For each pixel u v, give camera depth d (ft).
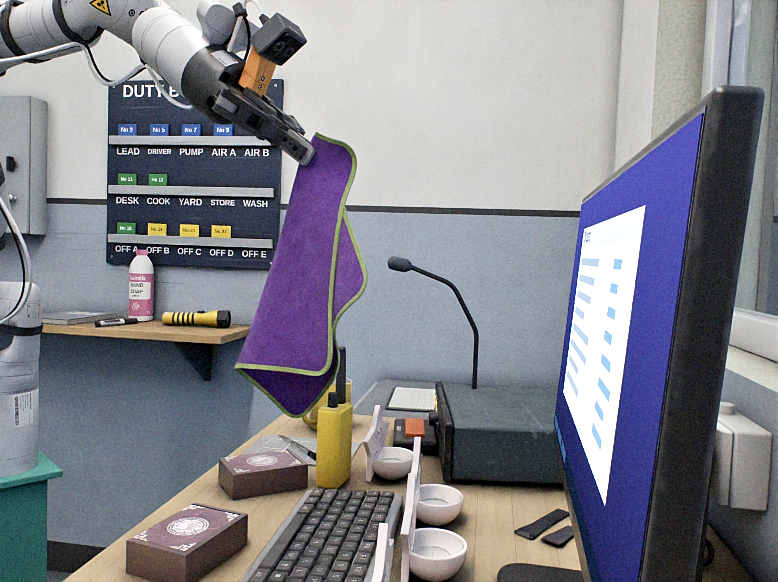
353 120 5.854
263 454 3.038
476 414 3.234
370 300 5.905
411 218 5.801
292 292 2.076
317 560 2.109
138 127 6.172
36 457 3.609
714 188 0.891
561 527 2.606
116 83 2.501
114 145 6.225
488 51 5.614
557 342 5.629
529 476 3.014
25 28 2.509
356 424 4.035
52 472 3.543
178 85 2.227
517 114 5.597
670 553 0.926
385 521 2.455
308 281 2.048
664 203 1.095
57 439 6.550
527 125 5.587
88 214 6.364
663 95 4.161
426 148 5.750
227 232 6.040
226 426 6.217
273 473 2.841
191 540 2.128
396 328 5.875
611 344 1.460
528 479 3.015
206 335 5.301
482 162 5.670
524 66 5.567
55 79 6.359
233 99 2.010
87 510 6.530
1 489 3.422
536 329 5.656
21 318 3.416
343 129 5.875
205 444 6.265
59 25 2.440
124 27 2.415
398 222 5.824
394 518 2.485
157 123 6.136
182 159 6.109
